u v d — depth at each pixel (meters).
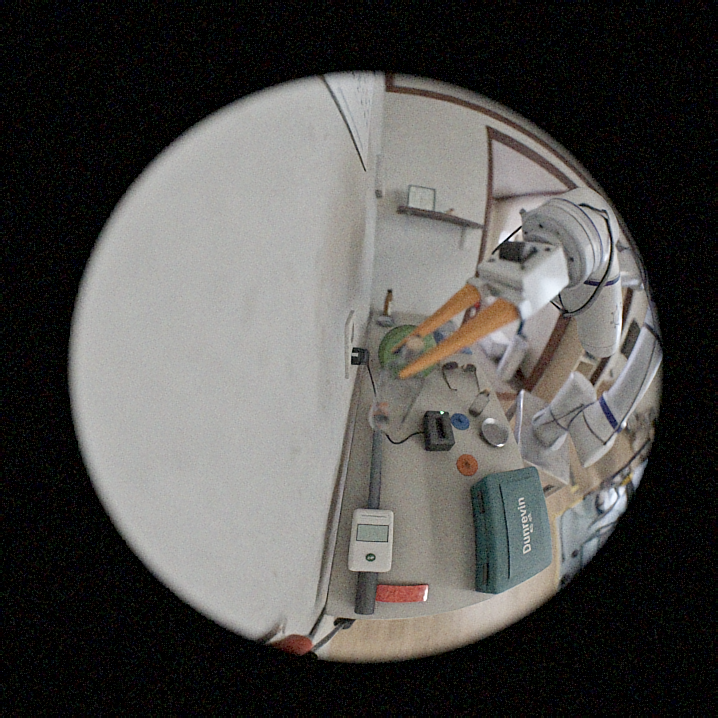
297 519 0.131
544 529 0.156
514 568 0.115
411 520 0.288
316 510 0.201
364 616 0.116
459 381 0.622
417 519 0.288
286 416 0.118
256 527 0.068
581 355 0.817
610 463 0.605
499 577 0.113
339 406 0.342
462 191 0.627
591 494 0.471
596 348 0.137
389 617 0.112
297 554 0.118
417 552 0.231
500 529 0.193
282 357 0.107
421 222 0.790
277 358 0.101
